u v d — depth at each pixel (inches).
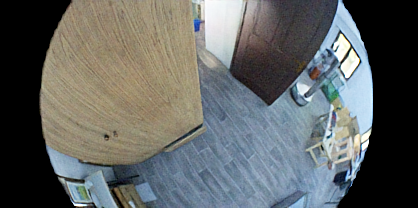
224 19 54.36
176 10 8.37
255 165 47.94
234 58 66.53
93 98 8.33
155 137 29.29
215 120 61.63
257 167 47.24
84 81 6.05
